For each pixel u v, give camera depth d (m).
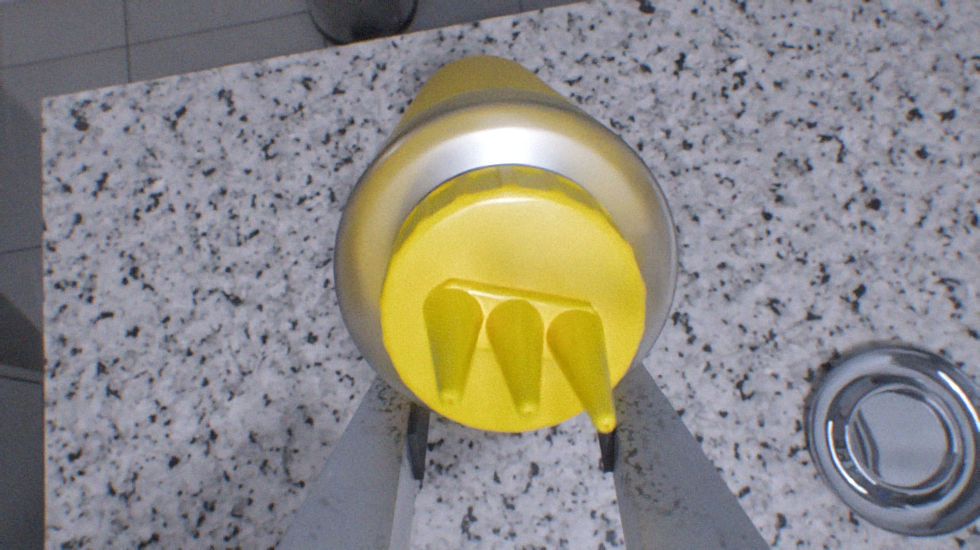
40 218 1.535
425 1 1.622
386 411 0.155
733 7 0.688
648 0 0.695
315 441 0.604
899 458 0.575
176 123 0.689
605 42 0.686
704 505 0.128
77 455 0.612
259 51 1.612
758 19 0.684
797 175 0.641
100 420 0.618
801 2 0.686
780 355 0.602
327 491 0.137
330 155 0.671
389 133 0.674
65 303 0.648
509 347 0.103
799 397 0.592
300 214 0.658
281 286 0.641
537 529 0.576
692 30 0.684
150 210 0.667
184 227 0.660
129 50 1.630
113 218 0.667
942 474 0.564
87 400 0.624
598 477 0.584
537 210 0.112
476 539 0.577
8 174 1.566
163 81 0.701
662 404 0.151
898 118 0.650
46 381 0.630
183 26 1.639
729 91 0.666
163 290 0.646
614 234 0.114
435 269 0.115
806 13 0.682
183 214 0.664
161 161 0.679
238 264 0.648
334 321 0.630
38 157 1.573
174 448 0.609
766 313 0.611
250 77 0.697
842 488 0.570
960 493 0.565
